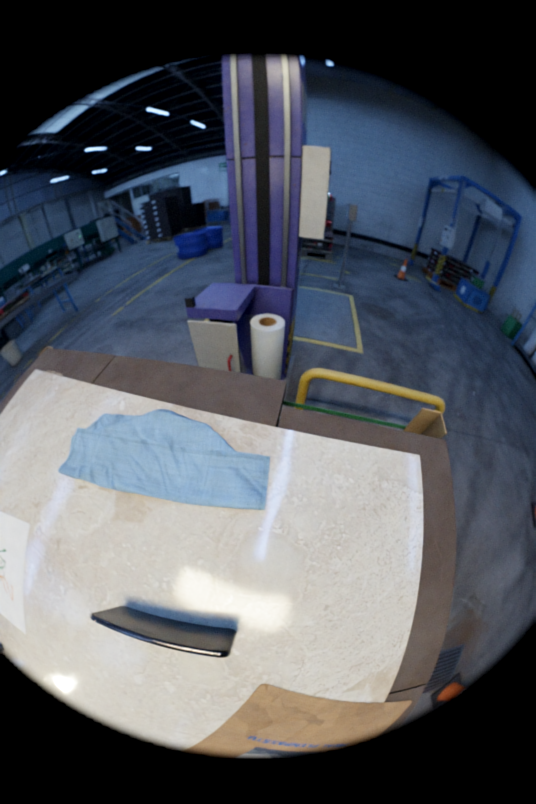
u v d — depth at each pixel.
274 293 1.077
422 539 0.208
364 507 0.248
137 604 0.173
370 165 2.855
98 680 0.079
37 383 0.423
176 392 0.379
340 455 0.297
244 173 0.619
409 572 0.185
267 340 1.040
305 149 0.477
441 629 0.119
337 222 4.508
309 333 1.981
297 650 0.143
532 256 1.290
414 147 1.877
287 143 0.463
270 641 0.153
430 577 0.173
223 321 0.993
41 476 0.268
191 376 0.402
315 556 0.216
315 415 0.342
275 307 1.146
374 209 3.834
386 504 0.247
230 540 0.232
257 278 1.066
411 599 0.161
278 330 1.009
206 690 0.104
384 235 4.318
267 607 0.180
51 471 0.276
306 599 0.184
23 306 1.872
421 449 0.293
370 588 0.182
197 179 11.751
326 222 0.768
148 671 0.112
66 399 0.379
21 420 0.345
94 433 0.314
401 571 0.188
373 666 0.111
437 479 0.258
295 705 0.087
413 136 1.595
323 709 0.076
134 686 0.090
